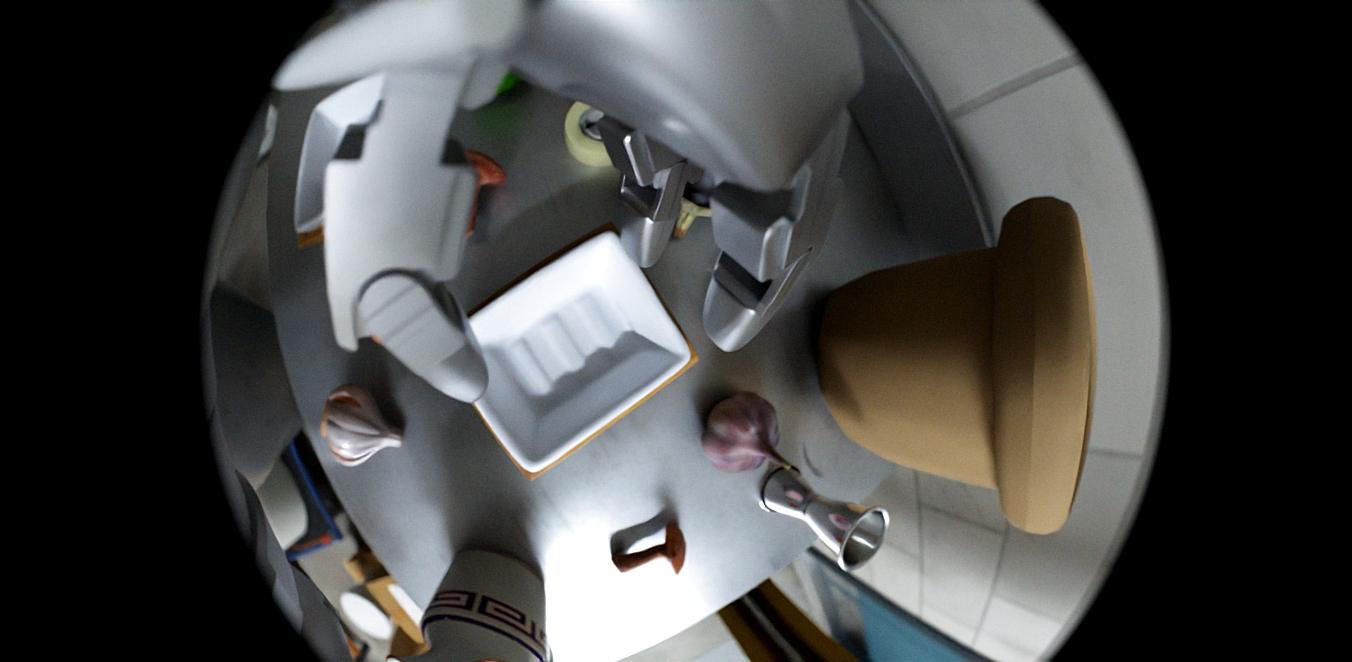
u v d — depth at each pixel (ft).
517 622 0.418
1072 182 0.422
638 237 0.441
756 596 2.594
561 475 0.667
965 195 0.770
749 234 0.248
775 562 0.843
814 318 0.889
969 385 0.421
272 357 0.448
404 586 0.499
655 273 0.747
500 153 0.630
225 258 1.411
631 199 0.422
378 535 0.494
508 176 0.639
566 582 0.653
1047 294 0.257
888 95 0.823
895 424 0.614
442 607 0.355
